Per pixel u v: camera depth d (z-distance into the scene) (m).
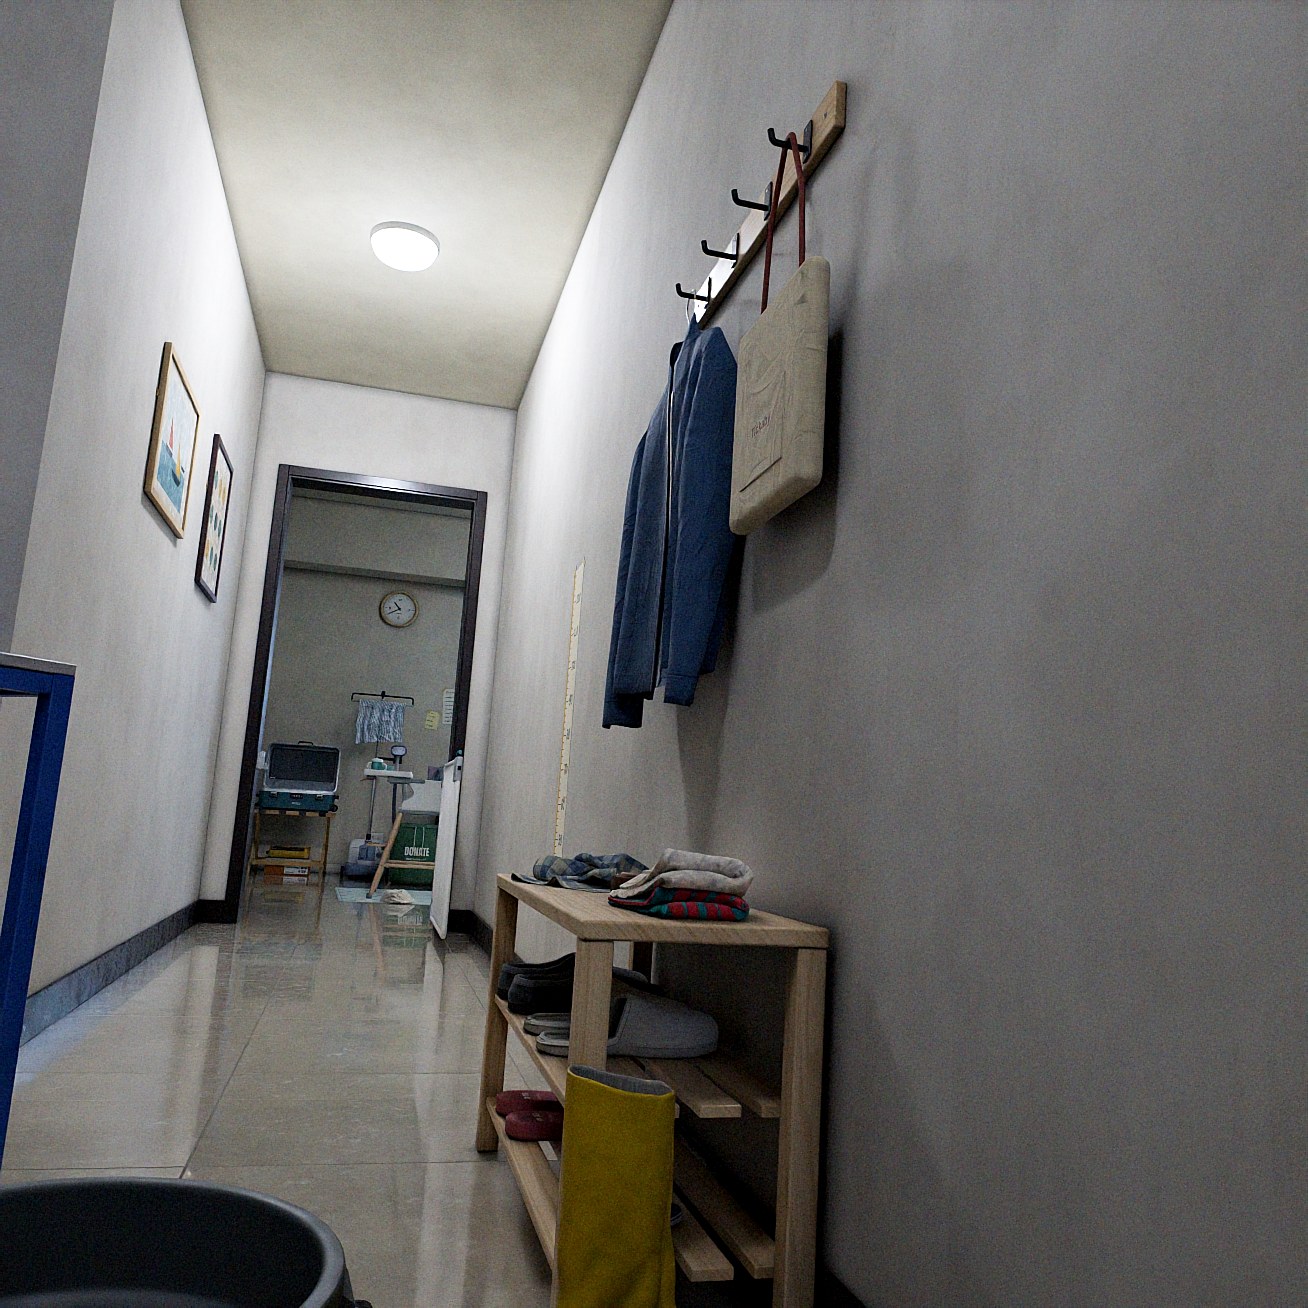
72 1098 1.971
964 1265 0.925
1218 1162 0.672
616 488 2.761
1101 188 0.892
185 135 3.015
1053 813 0.869
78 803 2.628
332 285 4.281
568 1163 1.013
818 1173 1.187
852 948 1.194
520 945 3.550
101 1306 0.709
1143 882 0.761
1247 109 0.740
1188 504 0.756
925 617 1.109
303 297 4.399
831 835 1.277
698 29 2.387
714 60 2.217
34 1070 2.146
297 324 4.653
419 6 2.759
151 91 2.614
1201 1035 0.696
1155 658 0.773
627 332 2.831
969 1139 0.937
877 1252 1.072
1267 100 0.723
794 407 1.355
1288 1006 0.634
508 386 5.184
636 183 2.923
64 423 2.215
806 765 1.372
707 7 2.325
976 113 1.112
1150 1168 0.727
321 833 8.636
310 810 8.155
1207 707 0.720
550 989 1.683
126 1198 0.729
